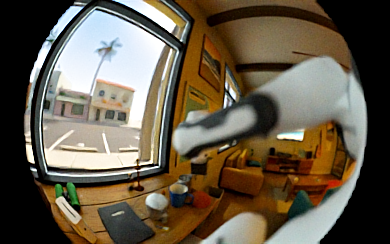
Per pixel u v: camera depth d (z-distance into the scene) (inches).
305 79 2.62
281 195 47.60
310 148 72.29
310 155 65.30
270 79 96.49
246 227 3.70
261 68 73.93
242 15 27.68
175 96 28.44
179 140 8.87
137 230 6.05
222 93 59.62
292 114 3.54
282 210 30.78
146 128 111.89
